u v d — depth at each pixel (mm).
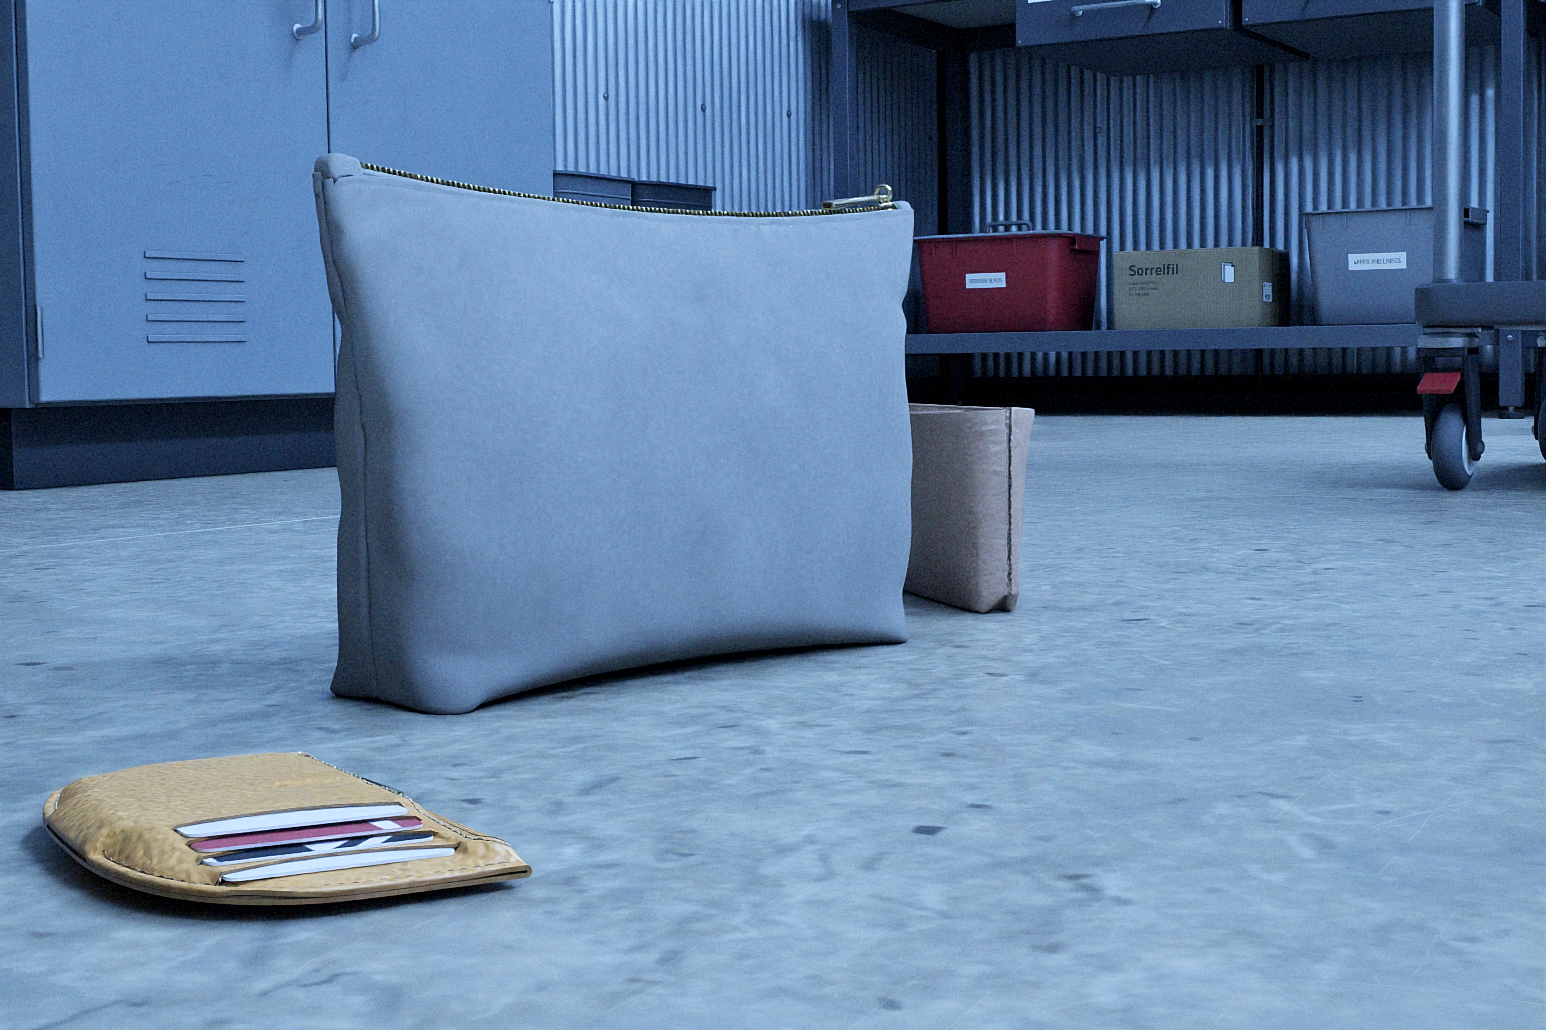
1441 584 1052
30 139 2009
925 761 611
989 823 528
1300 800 548
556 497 733
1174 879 468
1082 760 608
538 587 727
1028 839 509
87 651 875
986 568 956
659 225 793
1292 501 1660
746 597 795
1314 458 2334
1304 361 4426
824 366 837
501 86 2619
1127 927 429
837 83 4251
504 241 738
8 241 2033
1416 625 896
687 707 713
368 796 503
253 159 2261
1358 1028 362
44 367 2030
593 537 744
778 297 828
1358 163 4338
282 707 724
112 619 987
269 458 2388
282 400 2403
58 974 405
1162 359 4599
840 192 4266
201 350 2205
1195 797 554
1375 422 3510
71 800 504
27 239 2021
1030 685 749
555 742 650
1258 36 3950
